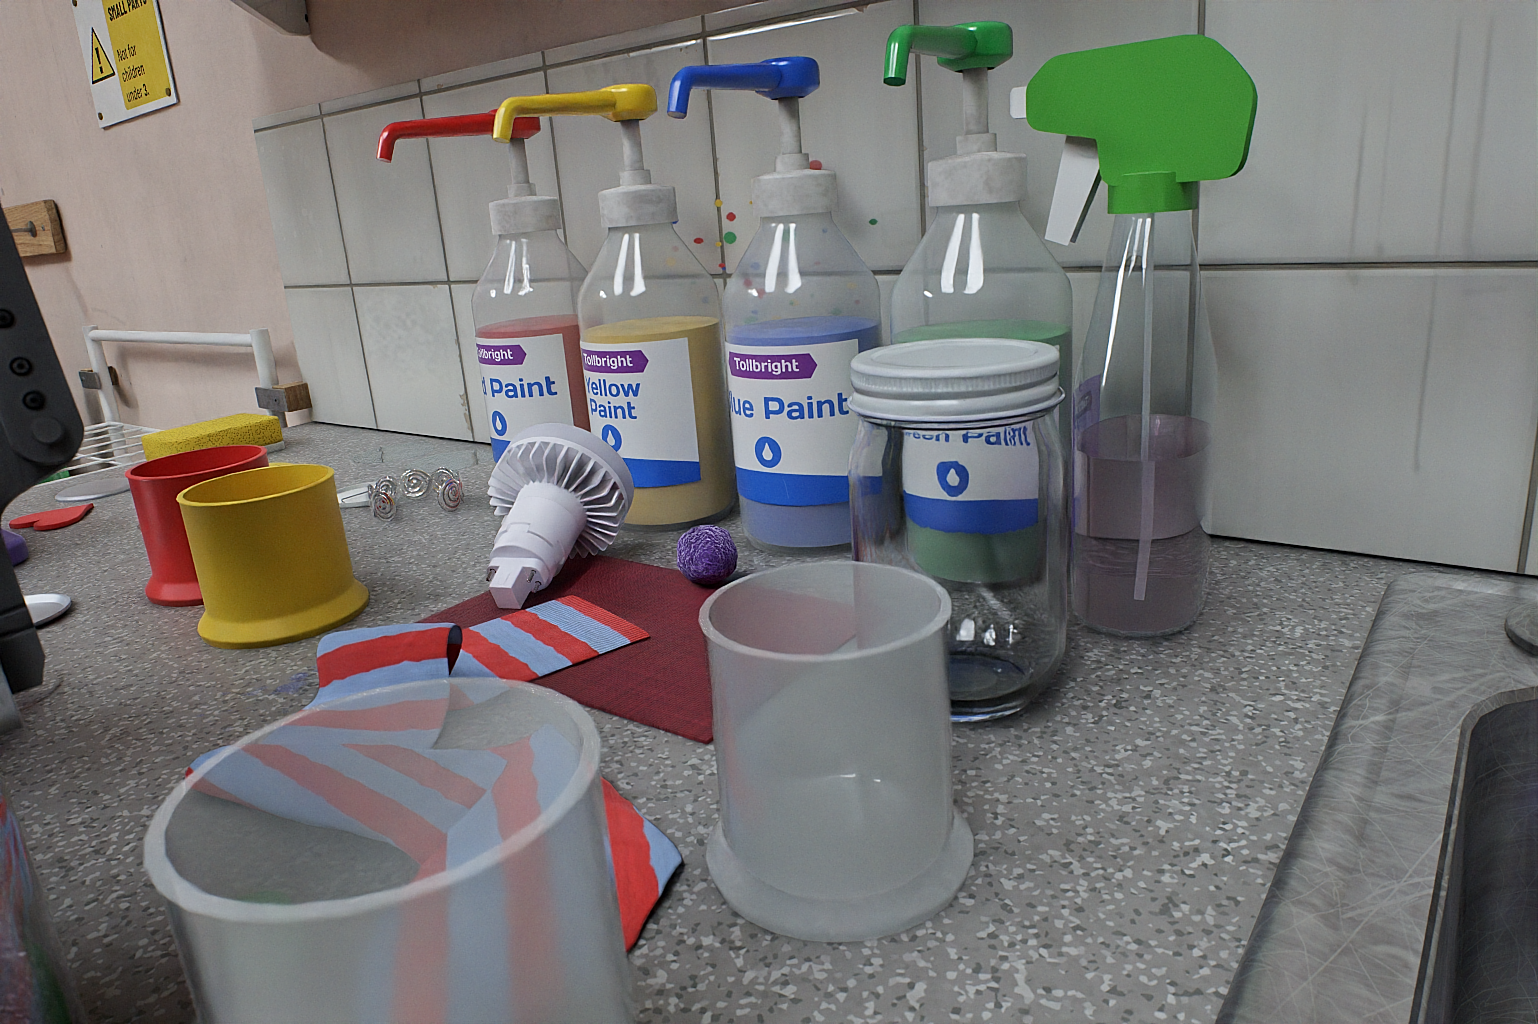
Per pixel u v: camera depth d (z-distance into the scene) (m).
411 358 0.919
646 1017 0.246
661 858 0.296
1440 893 0.265
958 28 0.427
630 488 0.557
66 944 0.286
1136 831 0.302
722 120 0.646
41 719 0.428
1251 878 0.277
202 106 1.039
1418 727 0.338
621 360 0.582
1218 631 0.427
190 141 1.072
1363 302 0.461
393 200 0.872
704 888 0.292
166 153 1.111
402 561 0.598
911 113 0.569
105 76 1.143
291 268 1.001
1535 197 0.413
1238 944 0.254
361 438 0.959
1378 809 0.298
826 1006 0.246
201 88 1.031
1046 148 0.529
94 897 0.307
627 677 0.423
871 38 0.570
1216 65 0.377
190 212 1.113
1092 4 0.496
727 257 0.674
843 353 0.523
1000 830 0.308
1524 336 0.428
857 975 0.255
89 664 0.483
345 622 0.510
